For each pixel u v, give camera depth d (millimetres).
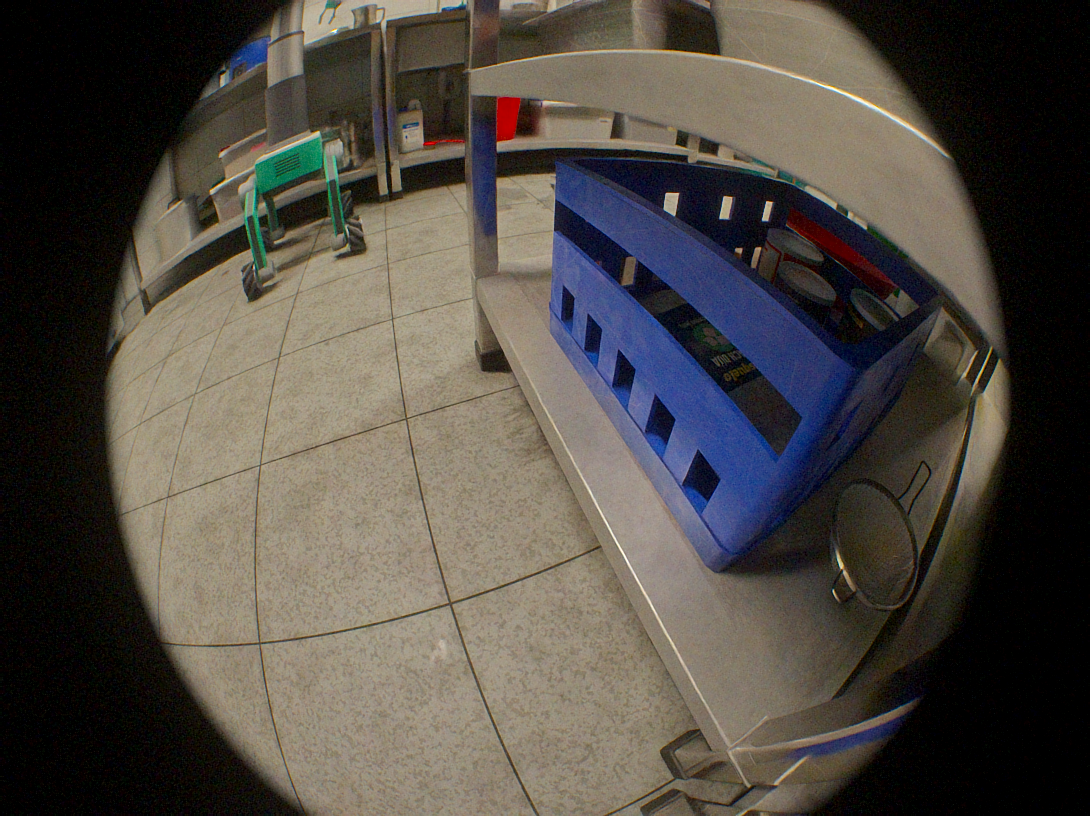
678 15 173
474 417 611
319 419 585
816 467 213
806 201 479
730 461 232
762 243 561
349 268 978
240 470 489
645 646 382
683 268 230
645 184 407
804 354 160
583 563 456
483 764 277
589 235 424
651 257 257
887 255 366
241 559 385
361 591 400
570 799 252
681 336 387
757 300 181
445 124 1804
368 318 795
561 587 433
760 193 486
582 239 423
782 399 347
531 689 345
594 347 446
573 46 275
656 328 275
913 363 318
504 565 448
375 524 468
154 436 493
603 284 329
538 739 303
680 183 424
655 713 324
